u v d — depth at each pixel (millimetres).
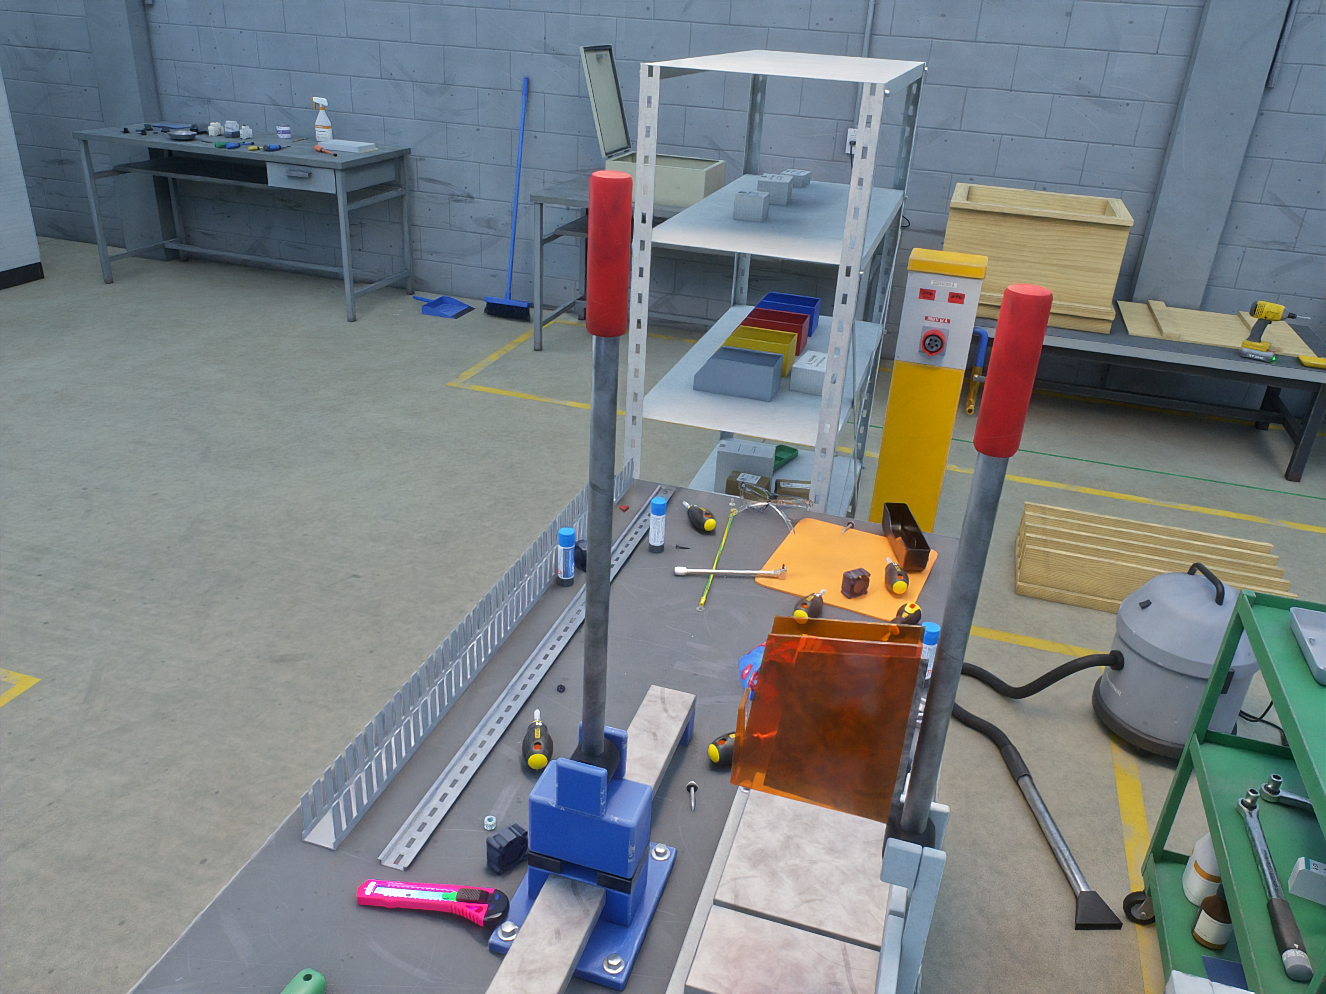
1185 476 4329
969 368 4911
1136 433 4755
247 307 5744
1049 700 2849
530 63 5478
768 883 1027
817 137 5198
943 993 1978
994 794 2492
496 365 5103
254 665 2788
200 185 6403
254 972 959
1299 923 1593
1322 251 4743
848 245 1777
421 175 5930
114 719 2557
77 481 3711
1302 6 4393
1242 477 4356
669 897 1067
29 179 6778
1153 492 4163
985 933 2113
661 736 1206
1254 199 4738
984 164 5018
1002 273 4488
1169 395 5059
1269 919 1597
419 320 5707
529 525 3604
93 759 2424
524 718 1315
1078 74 4743
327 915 1022
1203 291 4824
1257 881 1667
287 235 6364
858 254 1779
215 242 6544
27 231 5875
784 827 1098
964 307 2833
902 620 1531
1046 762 2610
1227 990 1096
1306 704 1584
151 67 6143
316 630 2953
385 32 5646
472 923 1023
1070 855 2274
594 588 878
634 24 5238
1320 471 4466
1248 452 4620
